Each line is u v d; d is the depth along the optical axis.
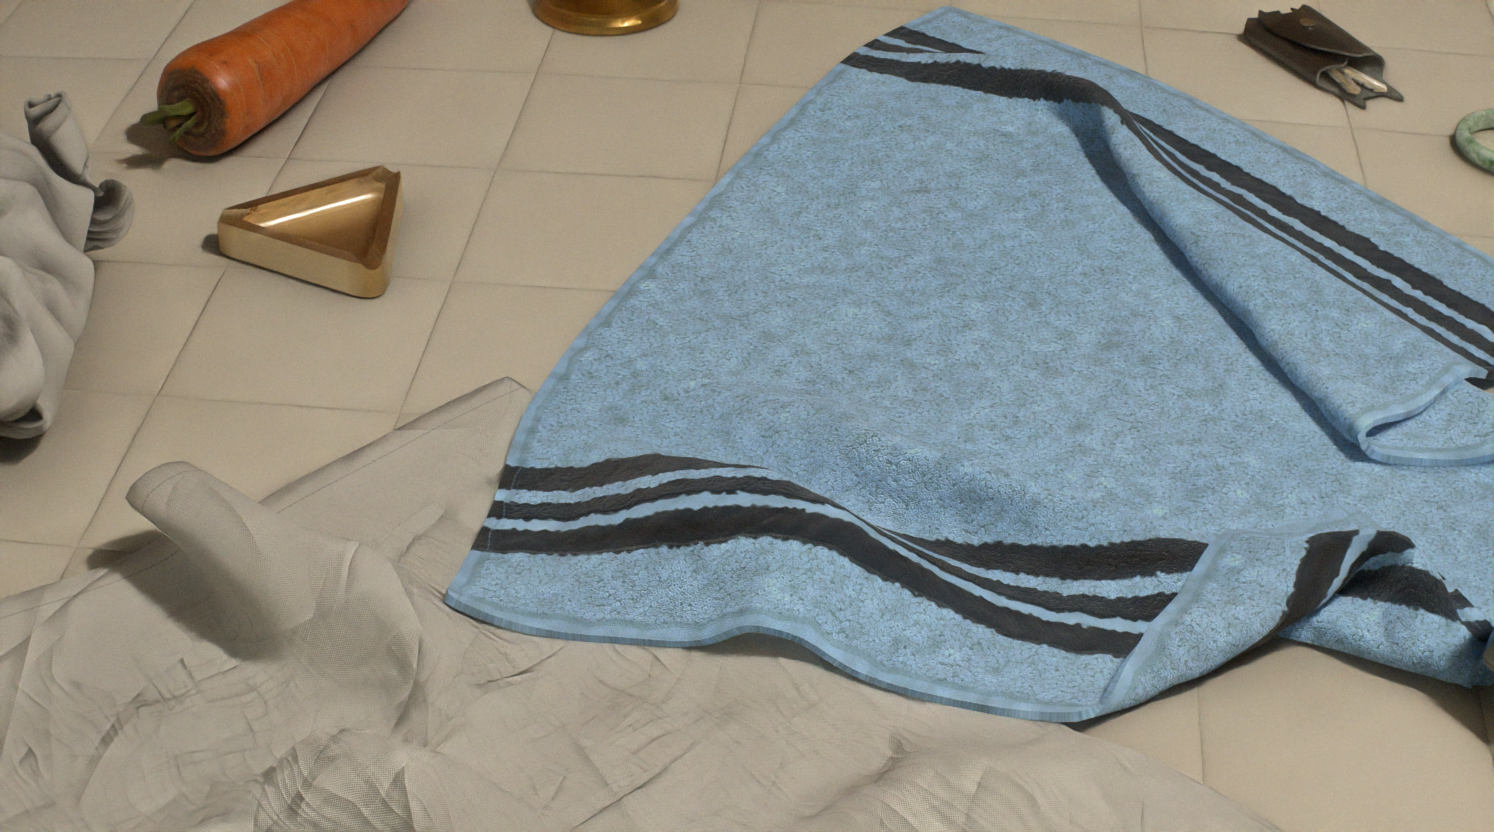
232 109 1.264
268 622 0.917
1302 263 1.170
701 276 1.183
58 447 1.064
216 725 0.903
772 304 1.162
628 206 1.249
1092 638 0.954
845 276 1.184
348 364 1.123
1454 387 1.088
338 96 1.355
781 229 1.222
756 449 1.056
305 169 1.282
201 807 0.854
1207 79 1.386
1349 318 1.131
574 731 0.906
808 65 1.390
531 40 1.416
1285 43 1.402
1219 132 1.319
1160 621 0.929
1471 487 1.041
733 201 1.246
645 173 1.279
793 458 1.045
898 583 0.951
